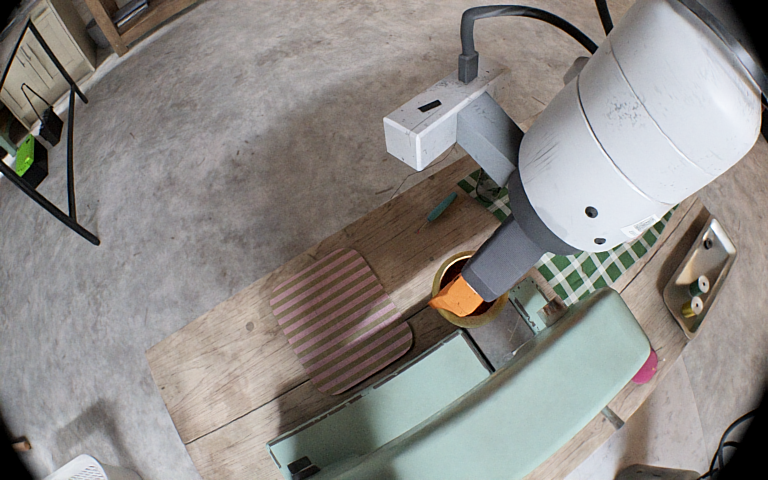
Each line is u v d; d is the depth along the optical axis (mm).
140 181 1610
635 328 234
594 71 115
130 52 2144
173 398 490
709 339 1073
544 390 222
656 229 535
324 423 413
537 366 230
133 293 1374
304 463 329
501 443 210
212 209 1502
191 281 1378
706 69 68
